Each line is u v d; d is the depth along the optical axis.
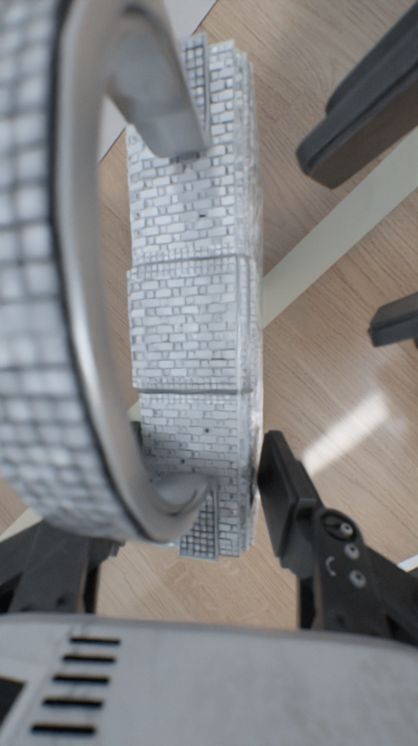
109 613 0.241
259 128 0.169
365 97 0.051
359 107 0.052
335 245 0.167
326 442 0.182
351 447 0.179
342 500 0.184
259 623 0.209
